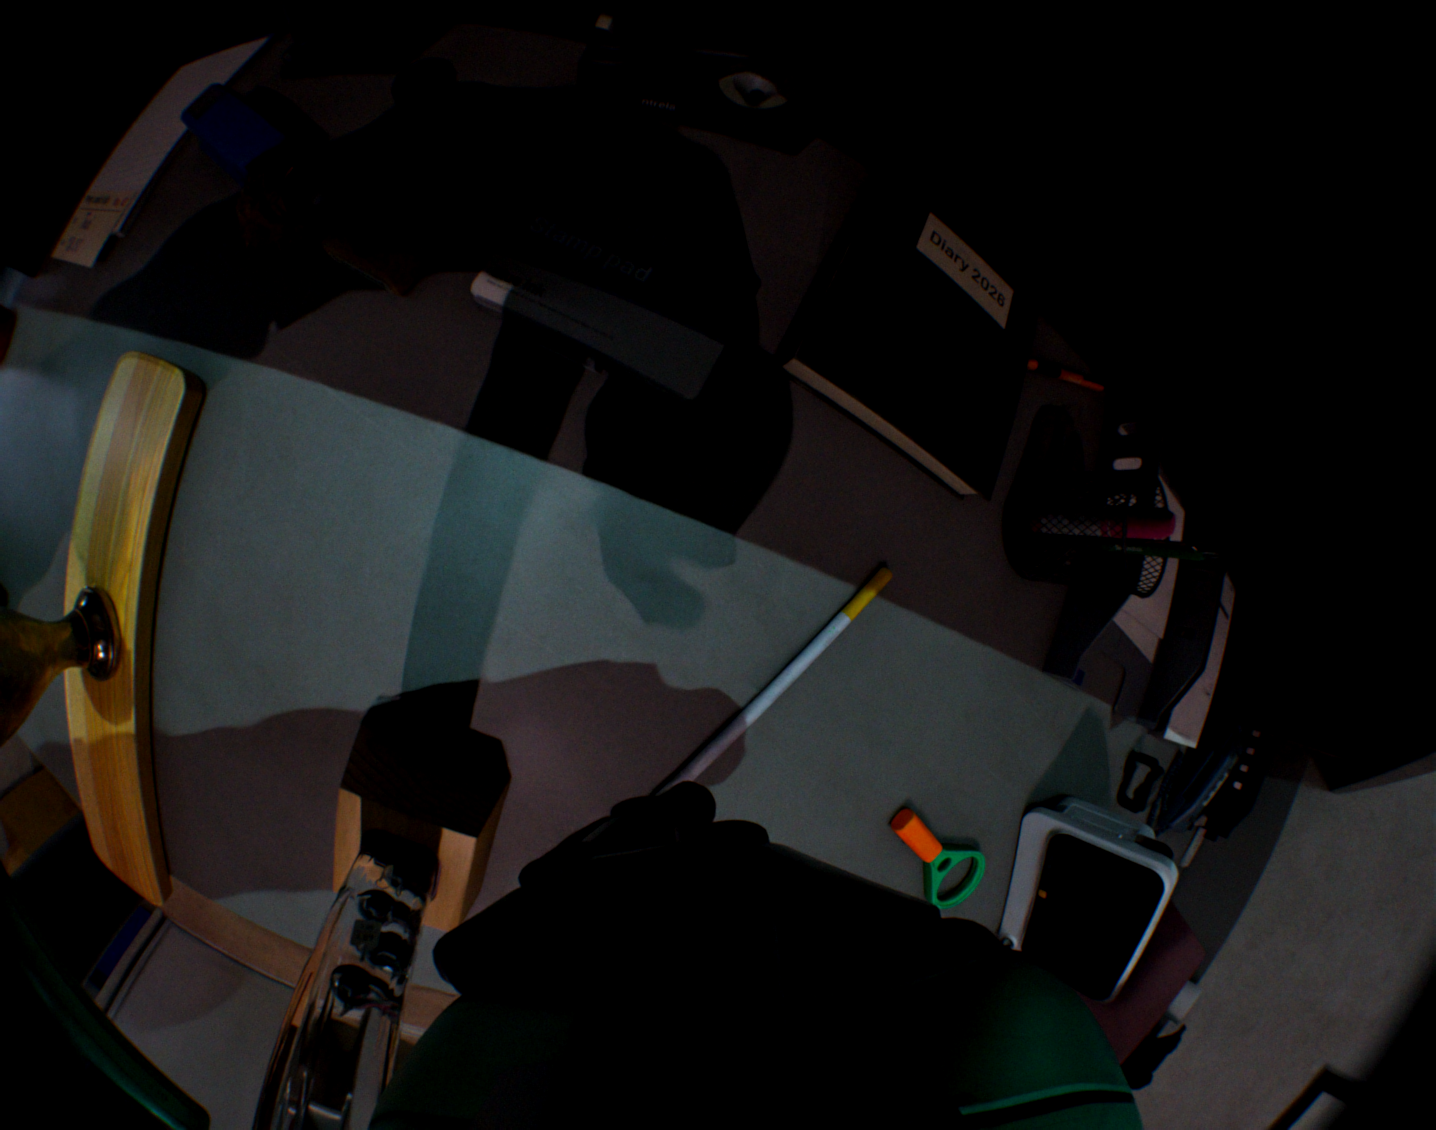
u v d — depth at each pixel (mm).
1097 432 336
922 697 296
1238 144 79
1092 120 147
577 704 225
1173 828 548
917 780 307
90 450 86
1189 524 417
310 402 160
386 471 180
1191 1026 492
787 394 238
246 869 163
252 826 166
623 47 132
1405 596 145
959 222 234
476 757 211
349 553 178
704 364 204
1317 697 335
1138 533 222
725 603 243
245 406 145
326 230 141
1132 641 389
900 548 274
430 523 191
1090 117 146
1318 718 324
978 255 241
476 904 218
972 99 184
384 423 176
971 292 242
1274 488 352
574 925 71
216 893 152
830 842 290
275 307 141
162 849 131
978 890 365
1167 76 75
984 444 257
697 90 160
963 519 288
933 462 259
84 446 90
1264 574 468
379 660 189
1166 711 410
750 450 236
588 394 206
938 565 286
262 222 102
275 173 90
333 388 163
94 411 90
